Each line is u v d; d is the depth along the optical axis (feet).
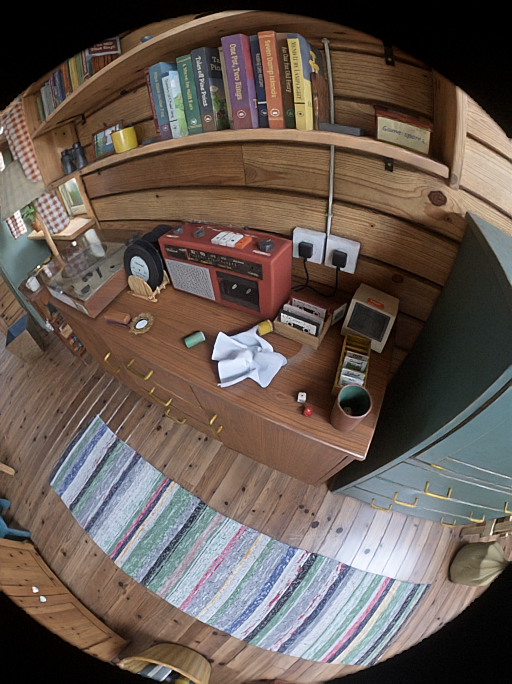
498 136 0.398
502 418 0.669
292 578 2.514
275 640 1.753
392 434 1.852
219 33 0.514
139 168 2.211
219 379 1.898
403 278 1.844
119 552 2.817
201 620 2.079
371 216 1.609
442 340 1.396
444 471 1.291
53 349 5.756
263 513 3.247
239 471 3.693
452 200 1.084
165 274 2.558
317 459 1.976
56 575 2.250
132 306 2.527
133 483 3.614
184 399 2.612
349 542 2.755
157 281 2.374
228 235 1.884
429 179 1.090
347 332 1.964
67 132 1.778
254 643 1.738
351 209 1.660
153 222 2.864
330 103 1.005
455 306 1.258
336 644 1.492
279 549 2.848
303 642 1.653
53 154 1.833
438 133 0.670
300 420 1.644
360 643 1.376
